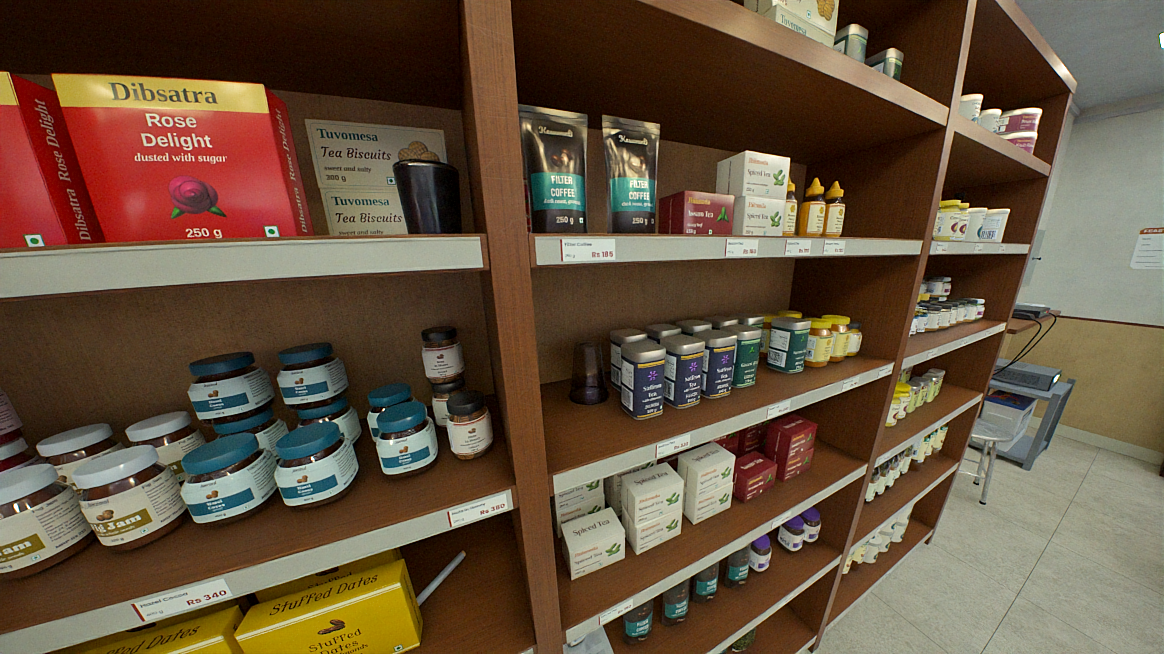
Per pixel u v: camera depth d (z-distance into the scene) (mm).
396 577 435
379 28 326
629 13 325
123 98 236
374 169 432
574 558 558
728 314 911
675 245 397
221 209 278
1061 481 1784
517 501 392
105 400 419
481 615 513
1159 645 963
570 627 493
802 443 788
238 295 459
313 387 415
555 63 407
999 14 627
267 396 424
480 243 303
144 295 414
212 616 379
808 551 961
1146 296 1823
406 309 562
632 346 537
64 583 255
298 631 389
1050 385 1843
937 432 1275
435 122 512
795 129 642
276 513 345
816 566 911
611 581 564
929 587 1268
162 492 309
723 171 549
